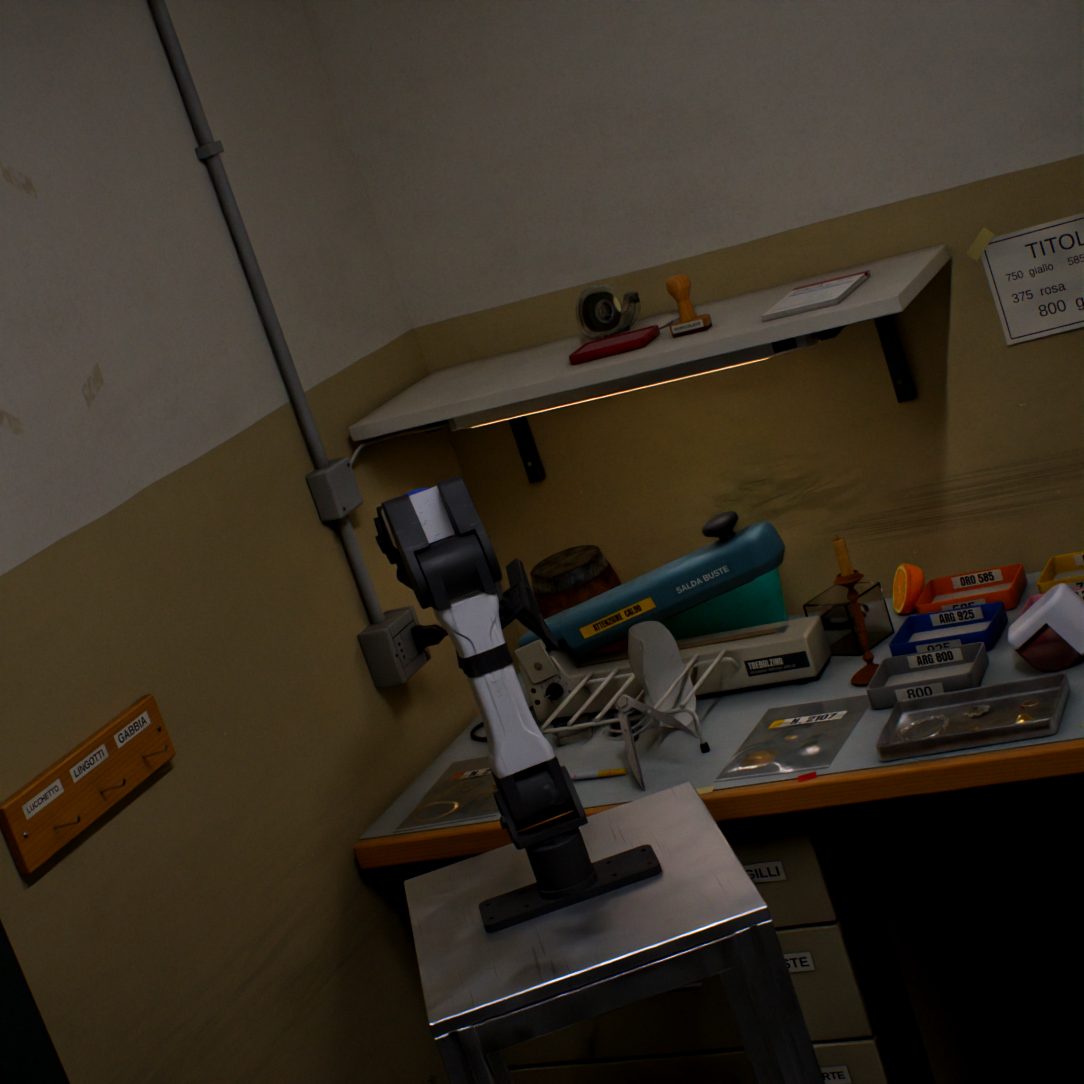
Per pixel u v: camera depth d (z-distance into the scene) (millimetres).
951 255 2903
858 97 2874
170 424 2650
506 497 3285
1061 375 2906
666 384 3122
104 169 2624
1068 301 2866
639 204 3040
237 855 2612
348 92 3144
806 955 2669
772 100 2918
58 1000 2283
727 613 2981
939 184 2875
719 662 2891
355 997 2781
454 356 3233
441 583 2271
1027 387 2928
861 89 2869
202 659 2621
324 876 2769
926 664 2747
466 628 2282
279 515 2829
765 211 2977
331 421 2987
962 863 3127
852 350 3001
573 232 3092
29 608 2356
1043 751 2406
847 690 2785
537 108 3046
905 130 2867
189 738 2569
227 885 2583
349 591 2948
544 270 3129
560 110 3034
